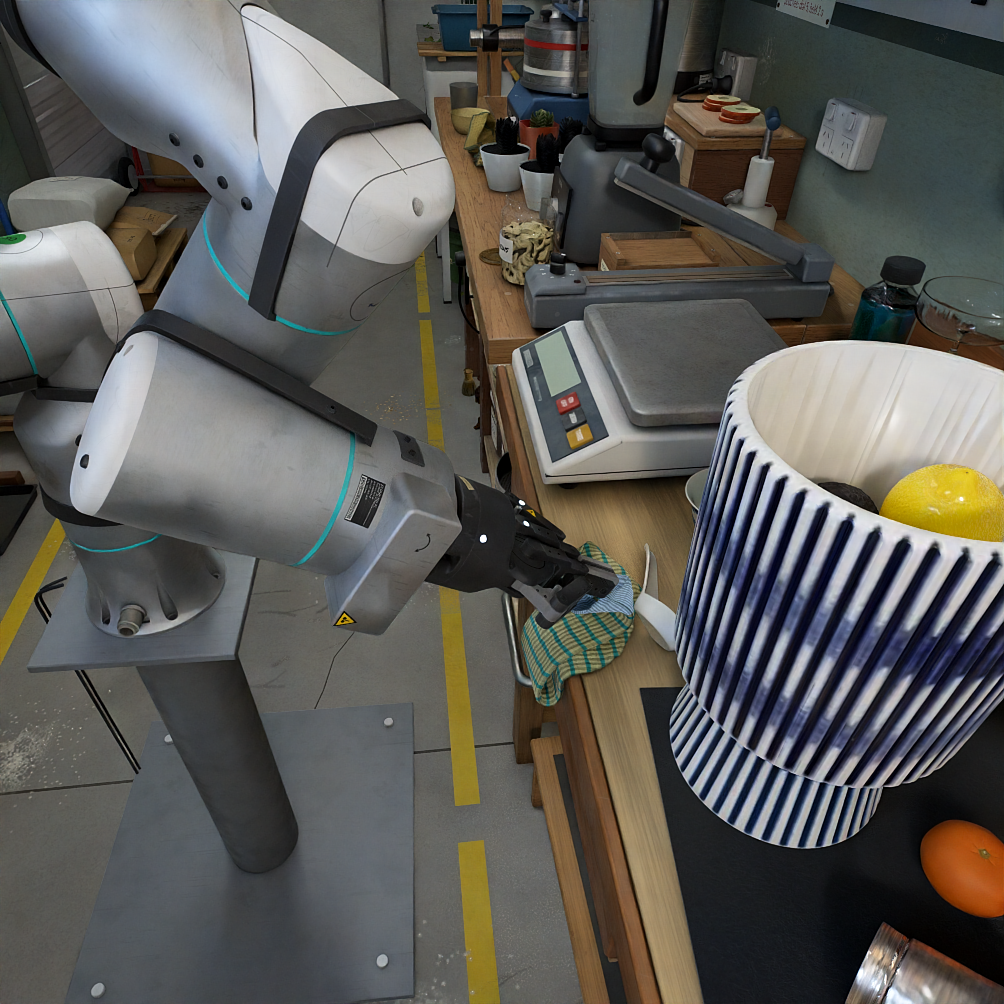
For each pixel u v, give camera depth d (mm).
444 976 1157
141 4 319
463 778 1417
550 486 750
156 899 1227
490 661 1634
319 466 384
